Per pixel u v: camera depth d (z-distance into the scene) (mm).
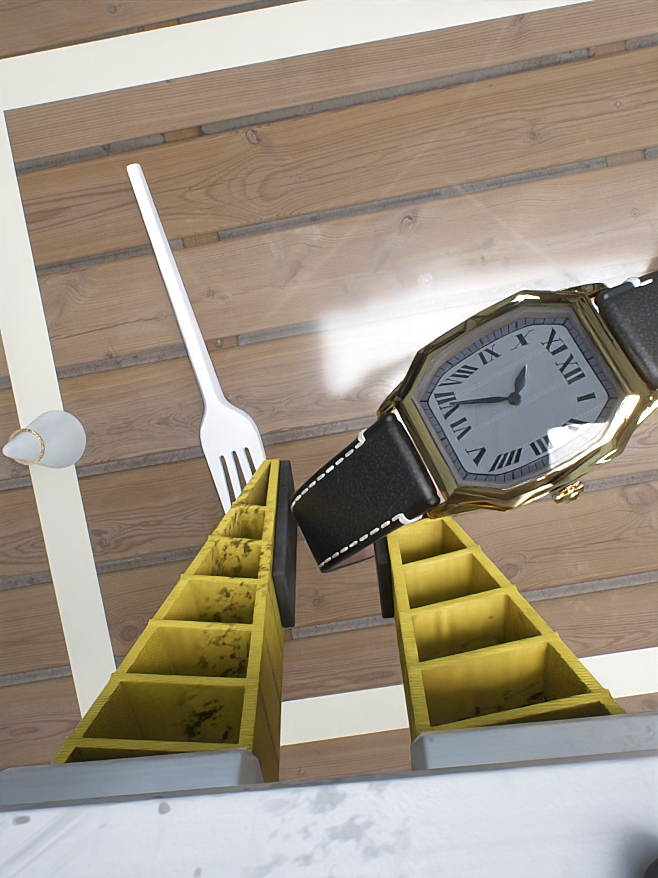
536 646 84
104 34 395
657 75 385
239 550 110
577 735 69
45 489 423
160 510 421
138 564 425
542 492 85
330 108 394
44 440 383
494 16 385
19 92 400
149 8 392
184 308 398
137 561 425
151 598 427
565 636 419
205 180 401
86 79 397
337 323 406
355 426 411
